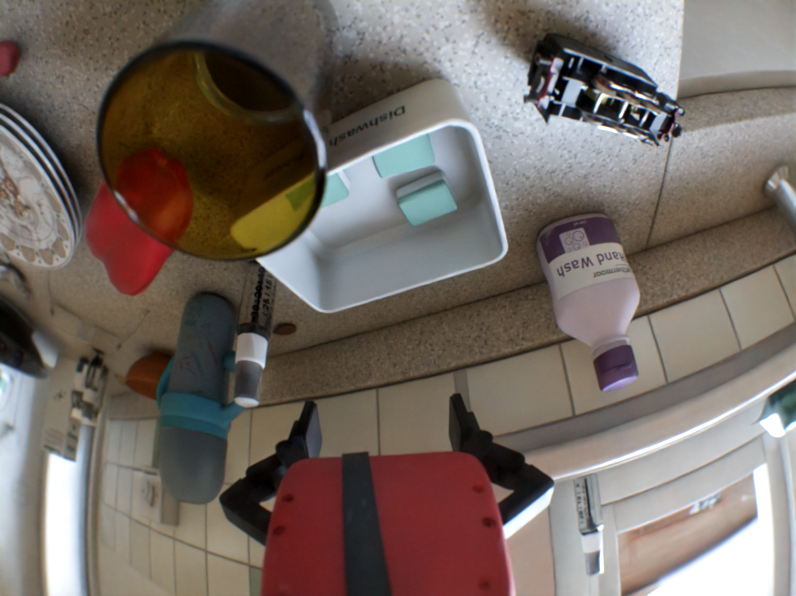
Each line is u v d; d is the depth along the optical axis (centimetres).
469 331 35.4
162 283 29.8
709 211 25.3
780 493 22.2
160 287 30.3
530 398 30.7
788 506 20.0
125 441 56.3
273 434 40.9
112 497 51.5
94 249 15.1
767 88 15.2
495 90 17.5
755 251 23.5
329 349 41.8
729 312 24.0
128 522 46.1
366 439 35.8
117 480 52.7
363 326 39.7
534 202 25.1
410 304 36.4
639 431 23.1
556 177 23.0
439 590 8.5
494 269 32.2
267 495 16.0
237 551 35.3
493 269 32.2
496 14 13.7
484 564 9.5
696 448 32.0
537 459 26.2
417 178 22.3
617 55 14.7
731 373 22.4
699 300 26.2
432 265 24.2
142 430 54.5
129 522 46.0
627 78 13.7
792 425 18.8
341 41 14.7
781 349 19.6
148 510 39.7
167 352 43.5
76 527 85.0
